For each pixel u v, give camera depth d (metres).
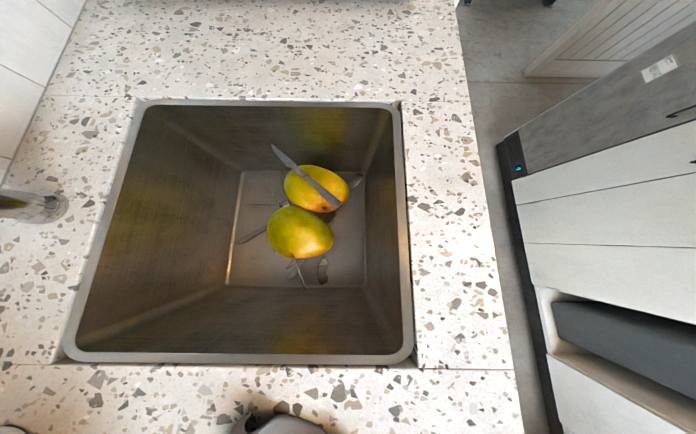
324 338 0.158
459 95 0.186
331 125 0.216
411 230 0.155
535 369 0.907
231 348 0.143
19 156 0.168
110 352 0.136
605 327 0.685
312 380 0.131
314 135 0.238
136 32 0.203
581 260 0.717
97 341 0.147
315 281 0.323
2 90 0.161
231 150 0.282
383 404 0.128
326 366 0.134
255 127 0.222
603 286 0.655
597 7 0.940
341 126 0.218
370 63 0.195
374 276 0.256
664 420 0.528
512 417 0.126
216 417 0.125
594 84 0.689
